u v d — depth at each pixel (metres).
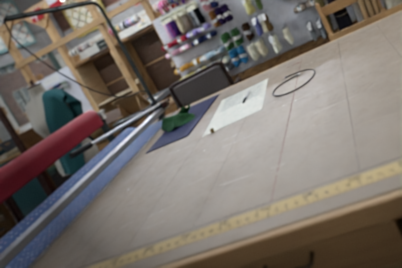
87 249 1.009
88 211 1.288
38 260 1.099
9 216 3.669
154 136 1.851
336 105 1.115
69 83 5.303
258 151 1.074
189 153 1.351
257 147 1.105
